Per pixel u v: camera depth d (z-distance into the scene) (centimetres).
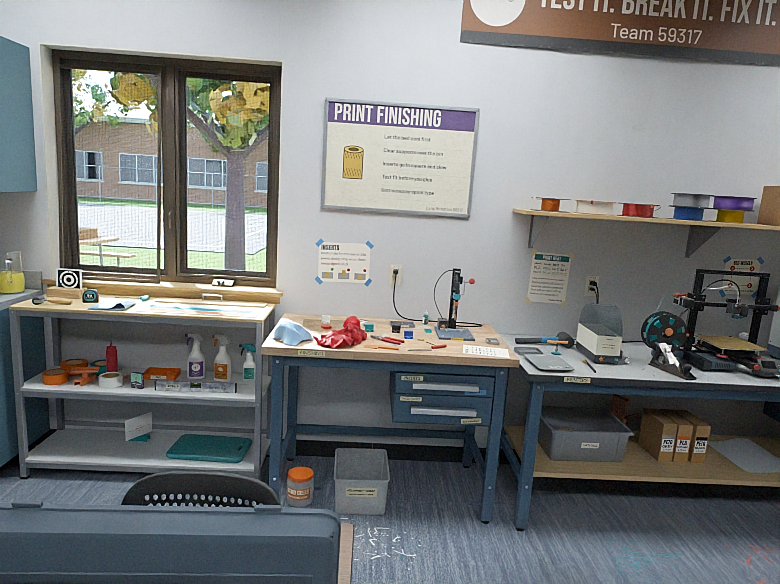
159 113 291.2
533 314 310.3
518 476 266.6
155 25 275.2
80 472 289.0
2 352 267.4
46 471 287.8
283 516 69.3
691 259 307.3
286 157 289.5
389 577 225.9
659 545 258.7
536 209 290.7
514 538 256.9
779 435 329.7
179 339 306.2
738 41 285.2
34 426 297.2
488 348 260.7
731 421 326.9
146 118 291.6
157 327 304.5
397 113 286.6
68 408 311.6
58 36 274.7
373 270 302.5
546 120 290.4
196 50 278.1
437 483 300.9
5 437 273.3
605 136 293.0
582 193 298.3
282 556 68.2
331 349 243.4
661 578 235.9
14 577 67.0
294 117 285.8
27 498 263.5
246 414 315.9
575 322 312.0
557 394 320.0
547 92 287.7
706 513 288.4
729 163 297.9
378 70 282.8
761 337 317.5
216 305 290.7
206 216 305.0
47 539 65.0
